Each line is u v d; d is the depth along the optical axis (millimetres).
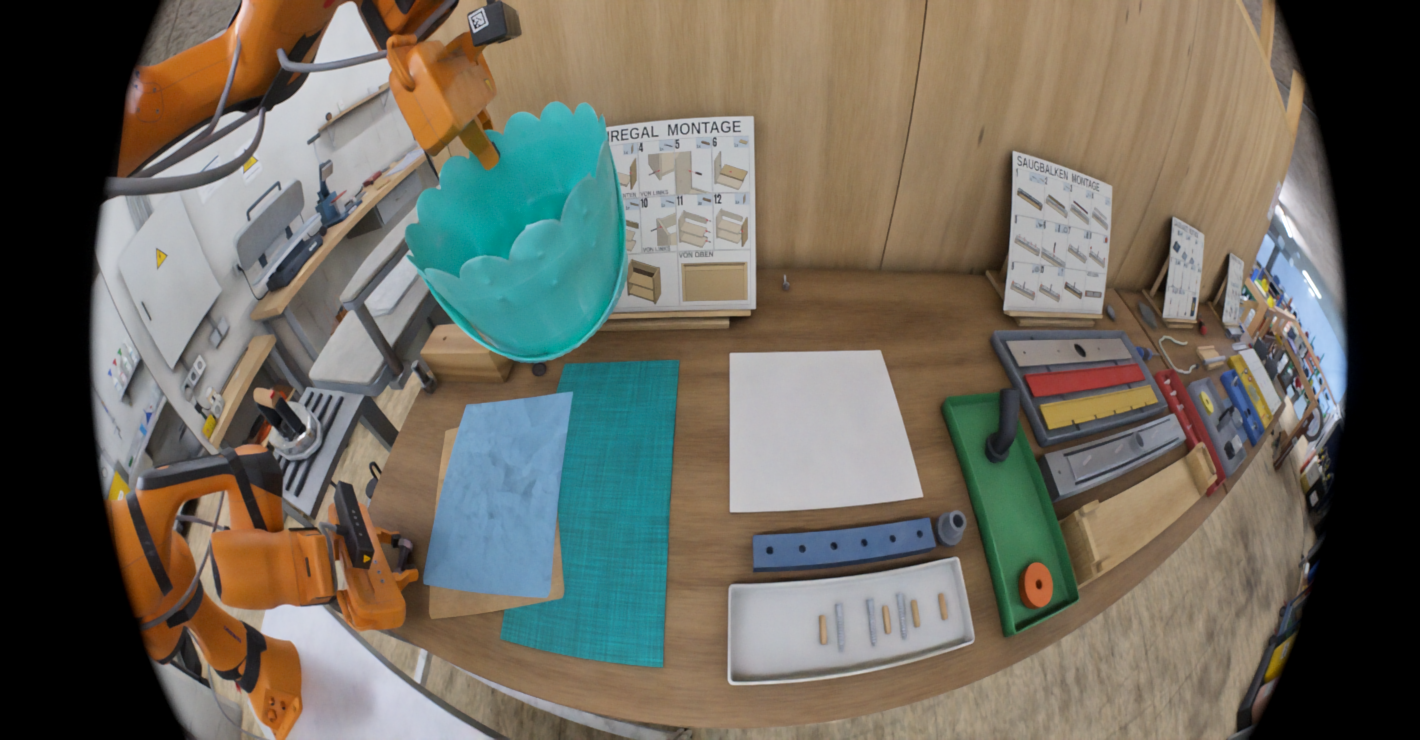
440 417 549
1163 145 419
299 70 109
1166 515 291
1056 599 300
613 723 735
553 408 557
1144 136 433
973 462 456
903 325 651
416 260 225
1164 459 366
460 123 203
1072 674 661
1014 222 588
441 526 418
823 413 535
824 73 532
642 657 335
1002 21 411
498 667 311
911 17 449
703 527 438
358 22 1309
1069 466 401
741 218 620
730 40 506
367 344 615
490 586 372
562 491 468
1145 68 331
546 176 344
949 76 501
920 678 294
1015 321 646
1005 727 645
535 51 499
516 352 287
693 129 582
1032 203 573
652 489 471
